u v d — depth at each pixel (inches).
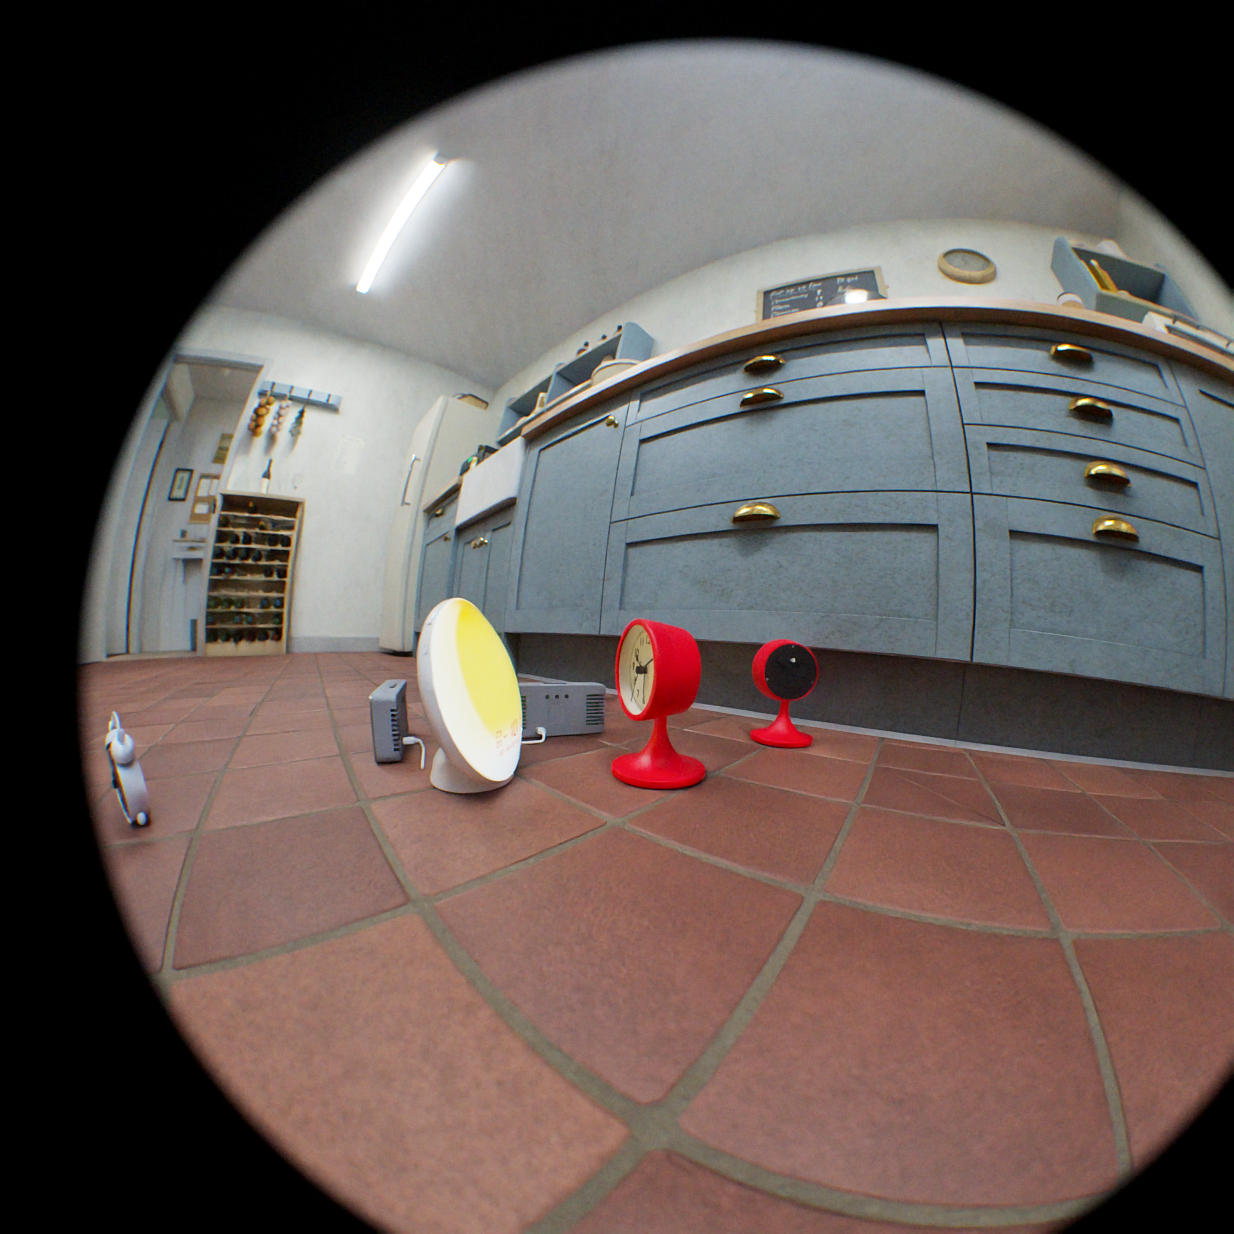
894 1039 3.45
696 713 30.11
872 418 21.70
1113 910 4.67
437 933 4.56
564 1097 2.40
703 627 29.08
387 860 5.96
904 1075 2.78
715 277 50.55
